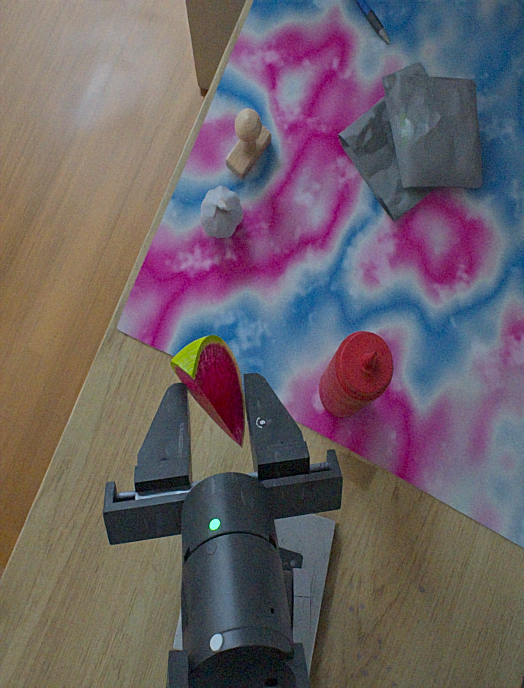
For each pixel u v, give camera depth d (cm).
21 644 60.0
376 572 61.7
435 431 64.4
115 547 61.9
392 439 64.2
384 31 72.4
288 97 71.6
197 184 69.4
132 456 63.6
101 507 62.6
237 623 26.7
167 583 61.3
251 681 27.7
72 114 164.9
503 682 59.9
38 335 153.3
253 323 66.4
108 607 60.8
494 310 67.0
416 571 61.8
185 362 37.8
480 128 71.1
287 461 35.3
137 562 61.6
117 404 64.6
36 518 62.3
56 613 60.6
